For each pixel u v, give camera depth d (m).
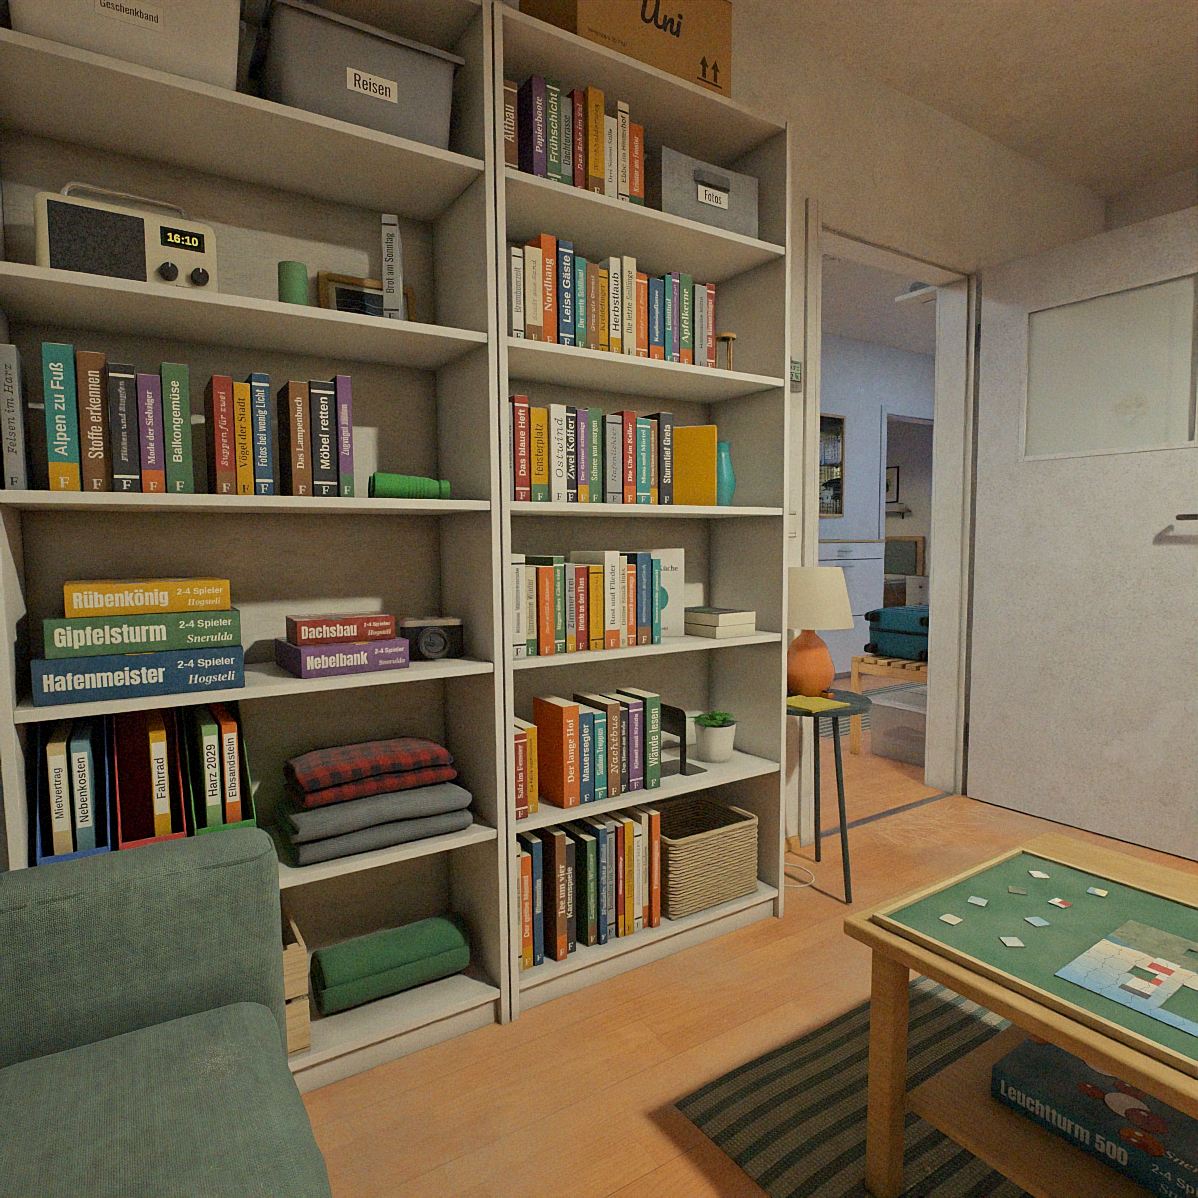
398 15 1.408
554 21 1.574
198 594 1.222
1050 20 2.138
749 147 1.900
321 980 1.436
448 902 1.762
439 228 1.611
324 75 1.272
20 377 1.104
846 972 1.720
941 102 2.549
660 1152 1.214
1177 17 2.121
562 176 1.540
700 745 1.957
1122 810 2.429
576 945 1.701
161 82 1.124
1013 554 2.677
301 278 1.326
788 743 2.385
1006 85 2.451
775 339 1.879
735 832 1.895
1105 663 2.450
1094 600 2.467
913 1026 1.514
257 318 1.263
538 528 1.830
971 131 2.711
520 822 1.546
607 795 1.685
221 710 1.374
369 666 1.388
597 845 1.687
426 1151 1.220
